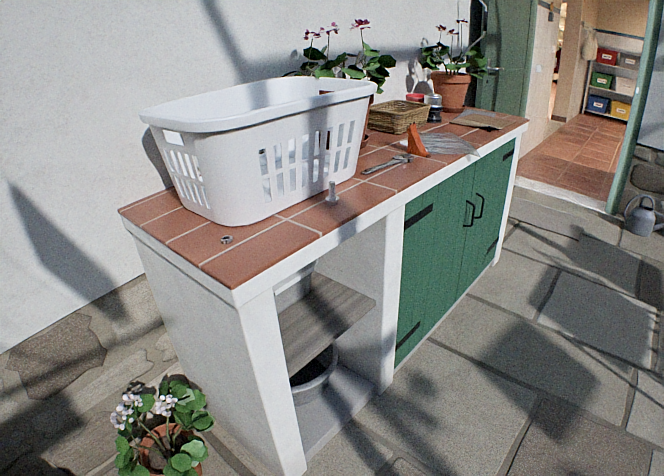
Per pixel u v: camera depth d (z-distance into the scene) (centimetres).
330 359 142.9
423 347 167.5
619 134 516.6
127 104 86.6
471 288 201.5
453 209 139.5
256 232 80.8
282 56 118.8
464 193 143.0
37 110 69.5
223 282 66.7
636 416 128.0
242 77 110.6
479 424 133.5
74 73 73.0
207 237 79.7
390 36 156.7
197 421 110.8
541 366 154.6
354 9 134.3
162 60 89.1
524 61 256.6
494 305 190.0
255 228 82.3
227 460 123.3
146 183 99.4
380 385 142.9
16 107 65.4
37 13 60.4
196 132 67.6
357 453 126.0
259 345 80.5
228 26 99.5
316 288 127.3
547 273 211.2
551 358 157.9
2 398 81.5
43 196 77.7
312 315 116.3
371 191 97.3
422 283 139.9
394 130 141.1
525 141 381.6
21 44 60.7
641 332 166.8
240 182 75.3
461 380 151.3
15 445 86.2
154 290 108.7
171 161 82.0
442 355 163.1
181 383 119.1
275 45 114.9
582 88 601.3
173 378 130.7
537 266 217.3
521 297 193.9
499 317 181.8
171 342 125.2
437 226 133.0
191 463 98.5
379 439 130.9
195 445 103.7
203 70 99.6
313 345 105.9
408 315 140.1
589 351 159.5
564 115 544.5
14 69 61.8
